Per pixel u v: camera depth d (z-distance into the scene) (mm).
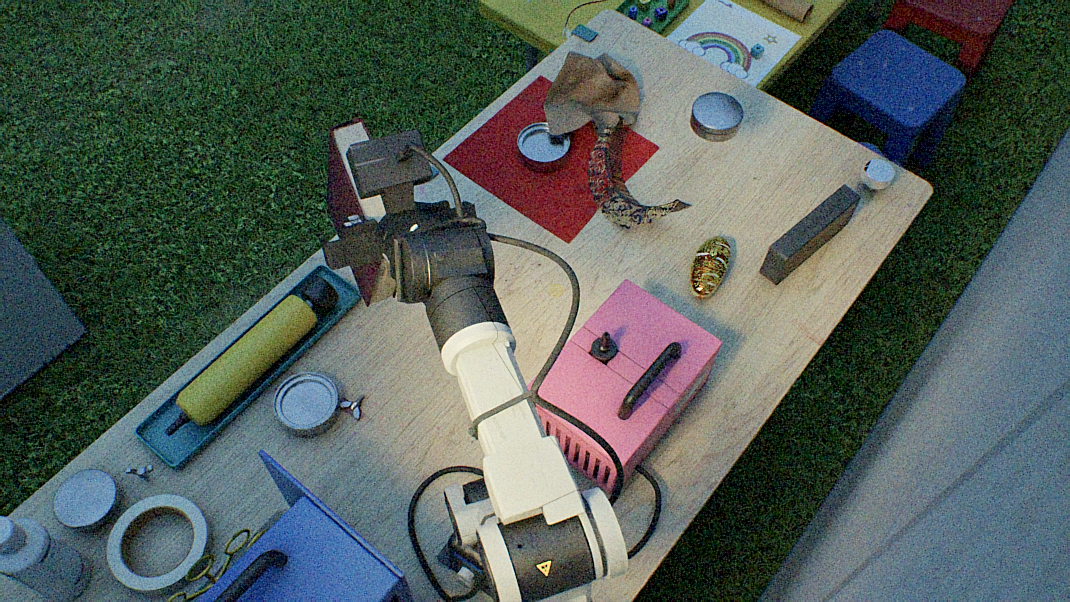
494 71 2438
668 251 1233
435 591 980
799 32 1834
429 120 2352
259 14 2547
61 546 915
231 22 2533
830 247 1244
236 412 1075
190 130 2312
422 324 1160
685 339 1050
